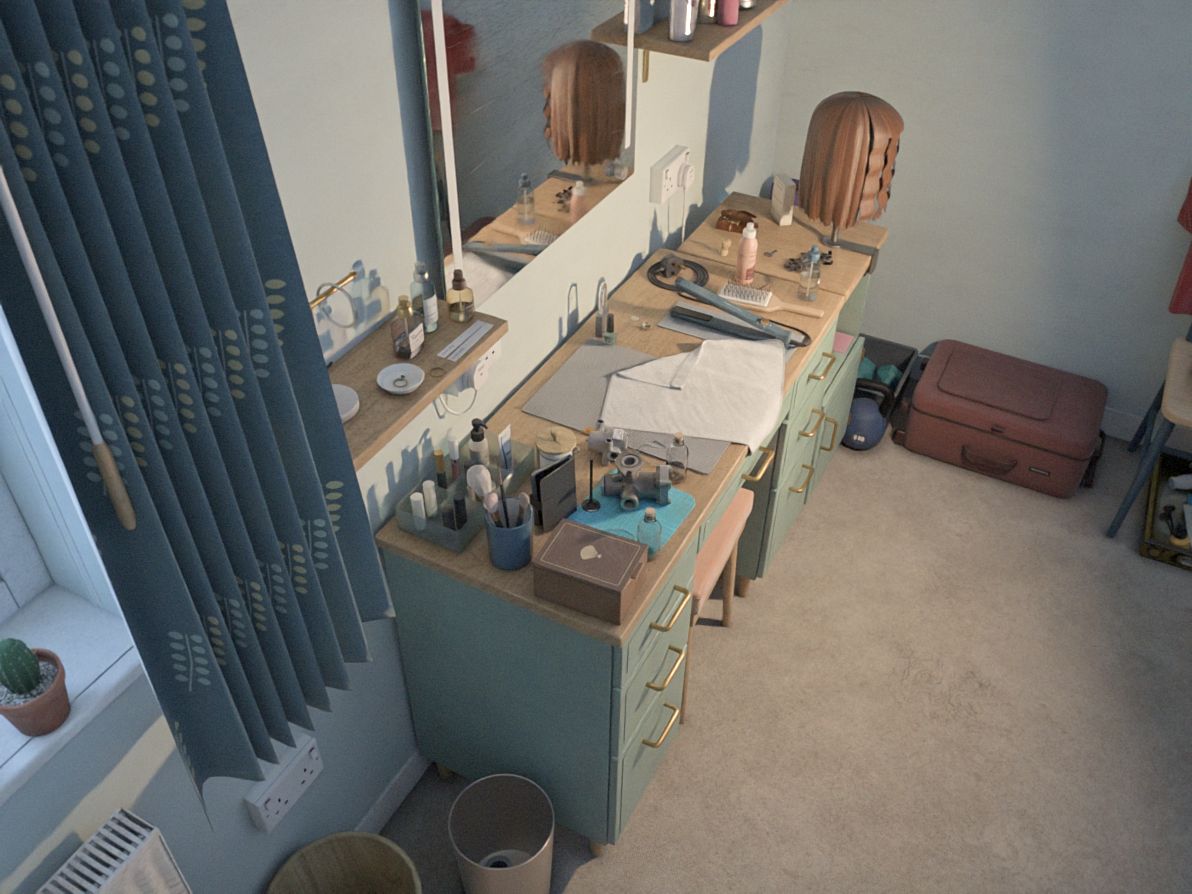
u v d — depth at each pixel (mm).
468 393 1928
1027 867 2103
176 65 916
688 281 2236
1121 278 2910
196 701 1210
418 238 1625
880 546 2816
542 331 2127
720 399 2051
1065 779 2262
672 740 2198
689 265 2454
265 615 1223
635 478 1800
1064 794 2233
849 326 2824
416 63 1481
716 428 1981
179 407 1043
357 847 1863
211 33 946
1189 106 2579
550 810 1929
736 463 1914
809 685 2456
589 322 2269
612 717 1756
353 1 1324
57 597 1389
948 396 2996
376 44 1390
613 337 2174
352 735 1935
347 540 1394
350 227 1465
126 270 948
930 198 3044
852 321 2810
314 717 1791
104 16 824
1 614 1344
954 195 3005
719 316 2286
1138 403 3099
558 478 1722
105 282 921
